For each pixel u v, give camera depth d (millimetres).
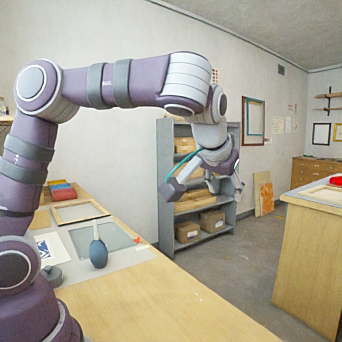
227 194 2791
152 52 2011
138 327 409
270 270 1970
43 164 214
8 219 197
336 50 2996
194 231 2385
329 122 3831
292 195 1342
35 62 186
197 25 2253
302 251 1313
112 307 463
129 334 391
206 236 2504
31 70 181
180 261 2208
